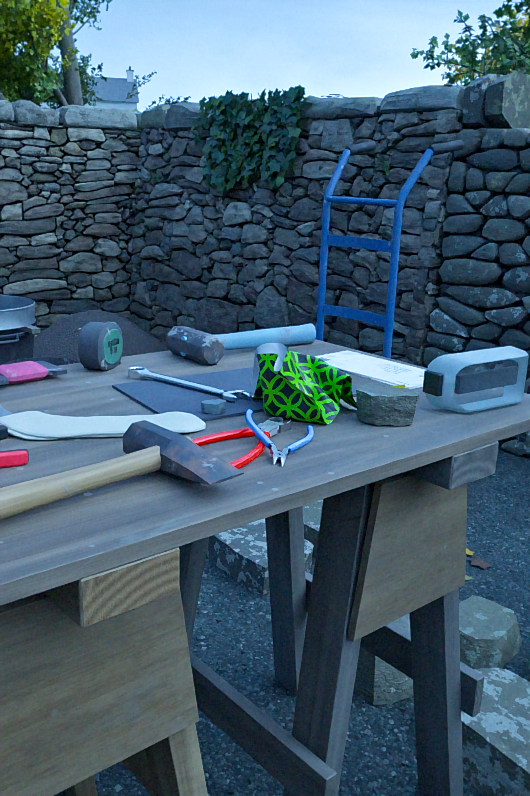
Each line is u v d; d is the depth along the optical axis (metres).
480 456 0.935
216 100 4.101
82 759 0.732
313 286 3.783
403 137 3.305
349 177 3.528
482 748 1.323
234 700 1.118
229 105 4.041
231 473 0.712
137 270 5.002
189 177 4.442
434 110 3.163
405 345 3.362
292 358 0.982
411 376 1.171
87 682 0.714
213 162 4.203
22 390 1.035
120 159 4.932
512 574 2.062
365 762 1.377
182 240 4.560
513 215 2.893
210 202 4.333
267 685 1.576
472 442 0.916
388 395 0.924
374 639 1.346
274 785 1.318
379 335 3.481
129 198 5.050
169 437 0.751
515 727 1.348
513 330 2.956
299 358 0.992
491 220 2.985
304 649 1.041
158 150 4.660
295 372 0.908
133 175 4.968
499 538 2.269
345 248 3.577
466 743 1.352
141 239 4.921
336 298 3.693
